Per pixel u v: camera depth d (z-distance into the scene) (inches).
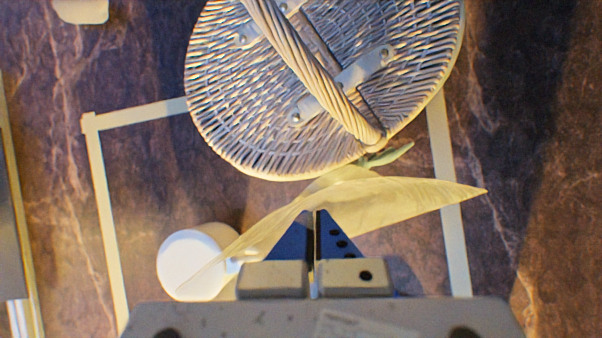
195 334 2.65
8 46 21.87
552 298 15.53
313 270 3.98
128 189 20.31
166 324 2.75
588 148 14.97
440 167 16.36
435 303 2.68
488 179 15.91
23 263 20.73
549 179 15.35
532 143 15.45
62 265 21.64
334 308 2.73
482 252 16.11
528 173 15.53
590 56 14.81
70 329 21.71
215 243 15.13
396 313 2.64
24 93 21.74
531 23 15.25
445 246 16.46
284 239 4.05
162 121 19.61
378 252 17.19
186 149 19.35
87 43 20.53
